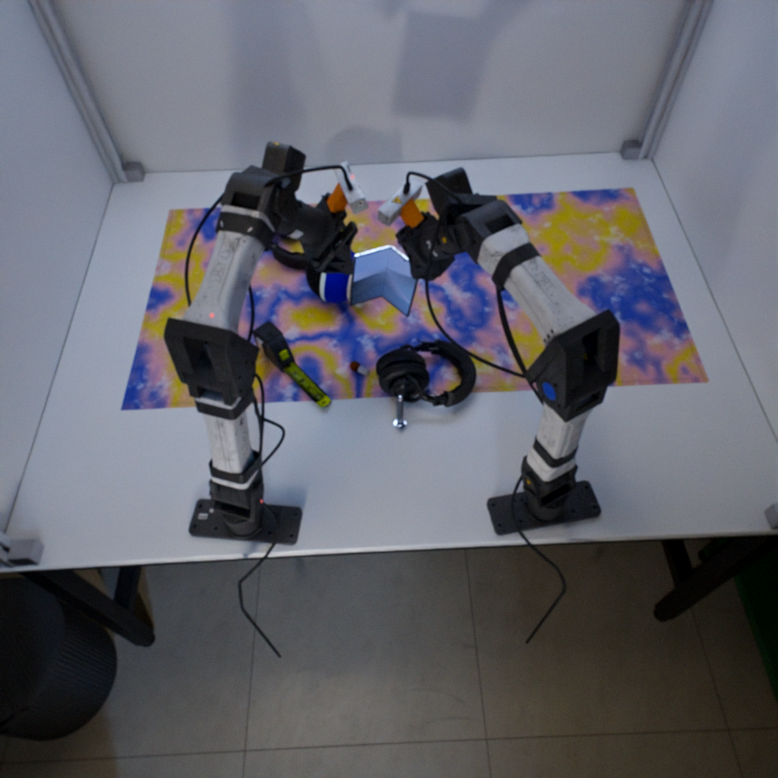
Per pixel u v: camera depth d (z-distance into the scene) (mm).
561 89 1580
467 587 1783
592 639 1701
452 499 1177
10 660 1382
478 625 1726
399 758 1559
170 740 1592
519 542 1135
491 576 1799
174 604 1776
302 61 1493
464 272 1499
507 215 883
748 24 1262
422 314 1428
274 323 1423
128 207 1653
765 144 1225
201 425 1278
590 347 839
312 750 1572
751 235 1284
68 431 1278
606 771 1536
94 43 1441
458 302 1446
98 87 1527
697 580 1476
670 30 1472
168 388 1330
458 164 1725
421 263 1039
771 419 1247
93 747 1588
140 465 1231
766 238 1235
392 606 1758
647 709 1608
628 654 1679
